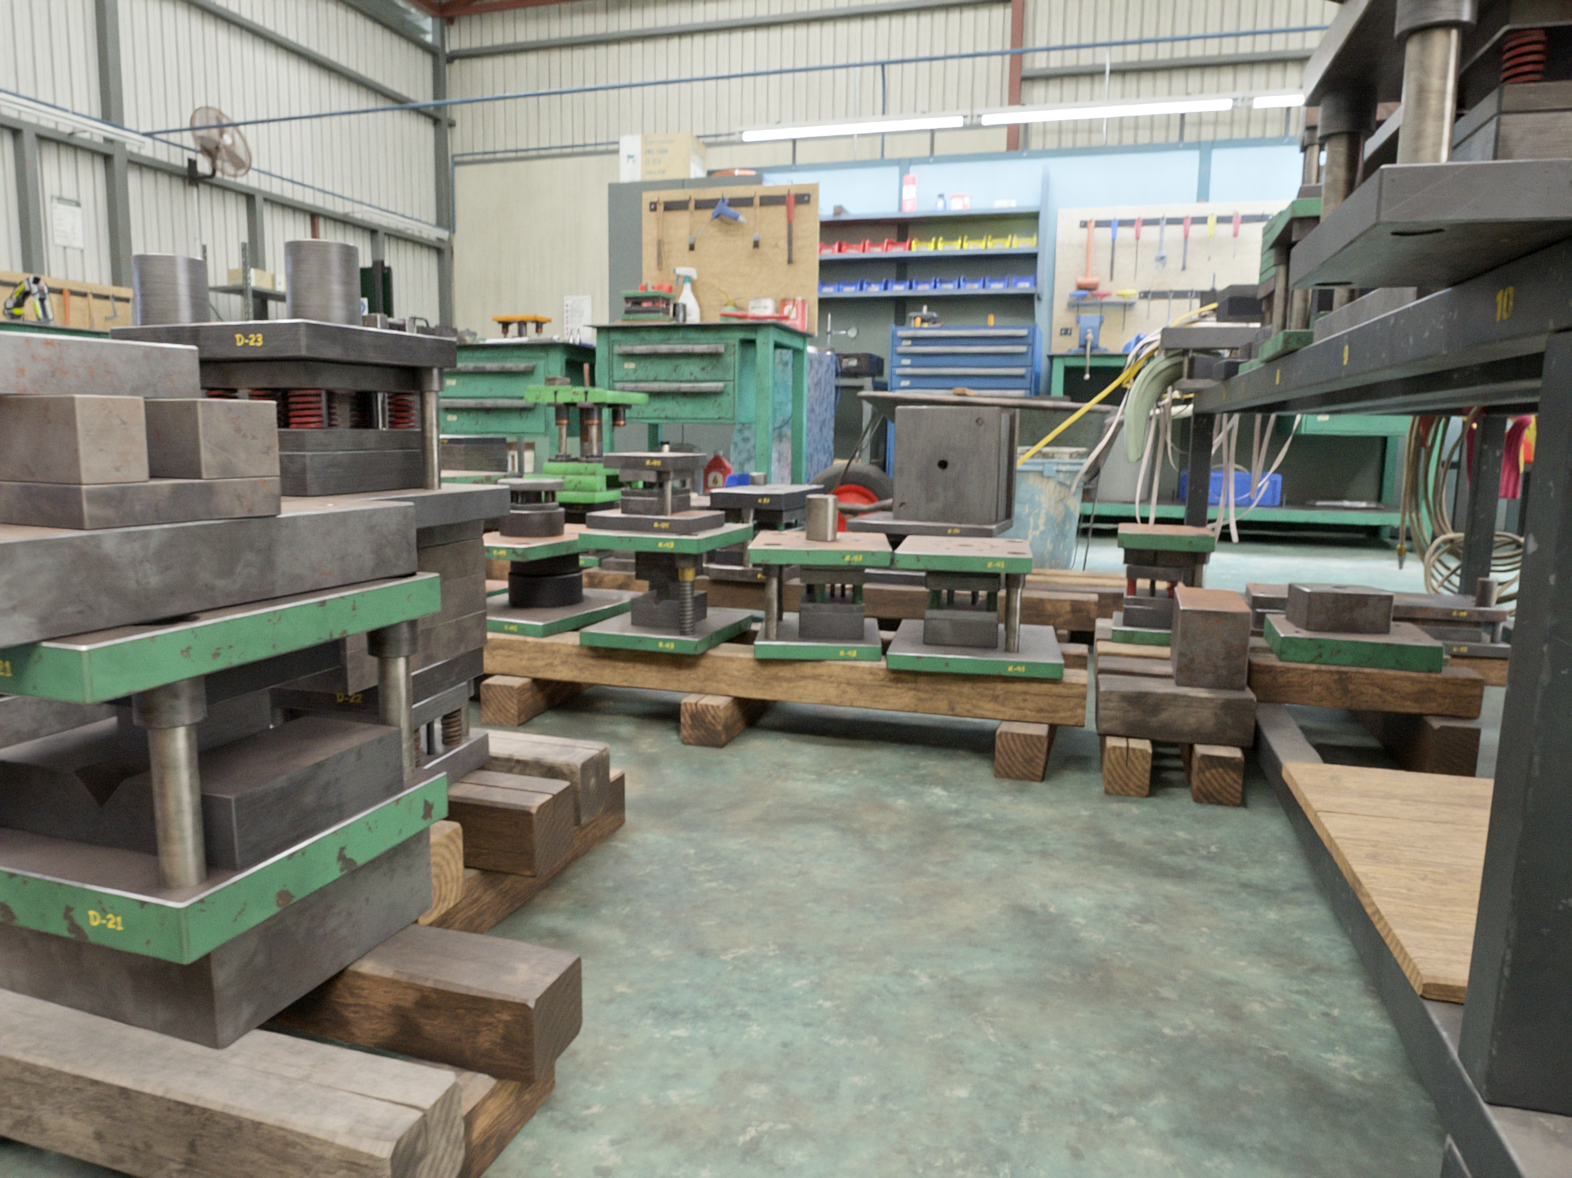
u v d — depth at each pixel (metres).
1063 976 0.926
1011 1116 0.733
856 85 5.579
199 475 0.554
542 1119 0.723
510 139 10.336
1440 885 0.844
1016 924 1.025
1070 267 5.350
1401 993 0.745
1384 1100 0.752
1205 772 1.361
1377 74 0.678
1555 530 0.545
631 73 9.901
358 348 0.803
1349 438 5.107
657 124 9.879
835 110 9.377
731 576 2.389
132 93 7.045
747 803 1.352
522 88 10.224
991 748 1.603
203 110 7.623
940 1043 0.822
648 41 9.792
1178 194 5.178
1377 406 2.110
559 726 1.690
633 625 1.687
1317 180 1.287
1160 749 1.607
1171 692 1.397
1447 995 0.697
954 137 9.018
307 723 0.703
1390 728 1.587
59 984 0.634
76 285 6.619
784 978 0.918
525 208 10.282
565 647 1.687
